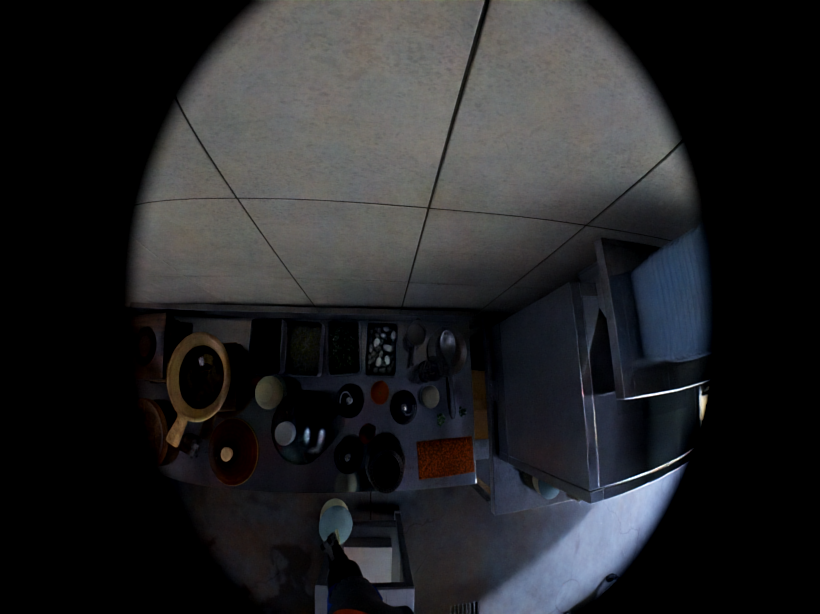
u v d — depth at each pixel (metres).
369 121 0.277
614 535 1.762
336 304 0.877
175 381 0.736
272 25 0.182
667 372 0.460
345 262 0.591
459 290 0.776
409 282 0.714
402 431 0.894
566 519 1.745
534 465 0.707
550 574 1.644
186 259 0.541
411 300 0.854
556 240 0.516
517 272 0.661
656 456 0.536
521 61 0.219
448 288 0.758
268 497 1.509
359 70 0.227
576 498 0.535
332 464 0.838
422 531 1.604
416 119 0.277
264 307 0.842
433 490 1.669
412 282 0.709
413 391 0.927
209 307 0.813
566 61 0.214
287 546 1.464
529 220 0.454
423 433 0.903
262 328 0.874
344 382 0.899
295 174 0.342
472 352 1.711
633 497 1.849
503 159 0.329
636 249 0.509
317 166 0.332
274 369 0.848
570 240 0.516
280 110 0.256
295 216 0.428
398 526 1.364
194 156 0.293
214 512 1.427
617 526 1.781
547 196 0.394
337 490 0.823
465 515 1.662
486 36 0.201
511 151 0.316
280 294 0.774
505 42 0.205
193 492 1.426
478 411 1.399
